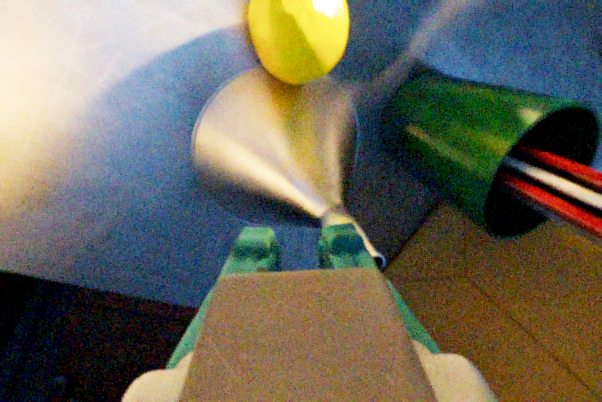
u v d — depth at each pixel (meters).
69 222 0.248
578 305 0.249
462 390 0.059
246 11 0.219
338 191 0.197
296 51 0.184
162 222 0.275
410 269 0.382
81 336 1.329
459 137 0.216
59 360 1.351
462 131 0.215
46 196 0.233
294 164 0.203
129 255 0.280
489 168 0.193
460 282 0.329
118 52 0.206
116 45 0.203
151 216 0.269
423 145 0.246
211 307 0.052
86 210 0.248
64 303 0.624
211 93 0.238
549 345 0.254
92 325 1.321
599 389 0.222
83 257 0.266
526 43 0.312
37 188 0.228
